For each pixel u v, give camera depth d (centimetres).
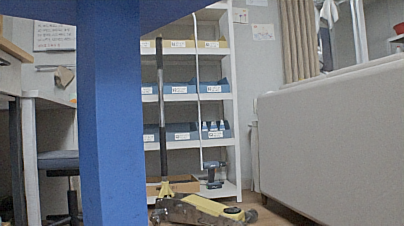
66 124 180.9
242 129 249.8
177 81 239.5
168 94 197.9
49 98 121.6
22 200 95.8
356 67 116.3
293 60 252.5
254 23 255.6
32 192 106.3
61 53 220.8
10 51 84.8
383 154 86.2
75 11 65.8
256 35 255.5
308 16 256.5
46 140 177.9
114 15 55.4
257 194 226.5
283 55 260.0
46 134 178.1
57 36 219.3
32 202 106.1
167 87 201.8
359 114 96.6
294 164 142.5
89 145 54.7
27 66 214.9
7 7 59.6
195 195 173.1
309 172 129.2
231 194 204.8
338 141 108.5
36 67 210.7
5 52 83.7
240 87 250.7
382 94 85.9
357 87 97.0
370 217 91.7
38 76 216.5
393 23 394.2
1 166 171.3
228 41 249.8
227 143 205.4
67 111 181.3
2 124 172.4
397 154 80.8
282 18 254.4
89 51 54.3
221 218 150.9
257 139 190.9
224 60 248.5
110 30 54.7
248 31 254.1
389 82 82.9
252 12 255.6
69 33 221.4
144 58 223.5
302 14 255.5
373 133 90.3
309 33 256.3
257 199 211.7
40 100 121.2
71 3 61.1
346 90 102.8
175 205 163.5
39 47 216.2
